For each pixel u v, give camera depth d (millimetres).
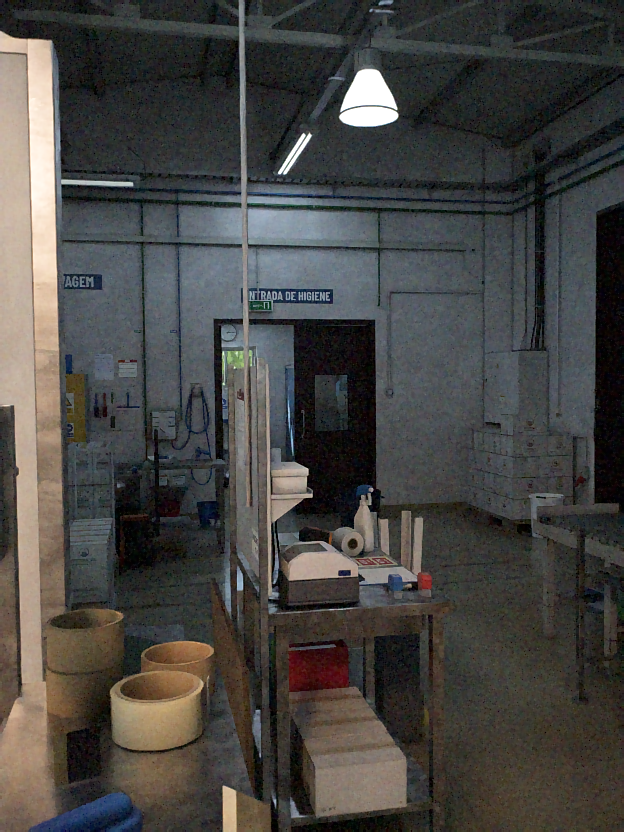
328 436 9758
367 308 9628
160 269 9114
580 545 3945
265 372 2414
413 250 9714
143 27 5703
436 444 9881
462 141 9783
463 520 9196
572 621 5313
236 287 9298
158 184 9069
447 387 9878
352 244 9495
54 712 878
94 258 8962
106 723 857
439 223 9766
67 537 1971
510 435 8378
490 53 6240
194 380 9246
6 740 818
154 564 7113
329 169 9461
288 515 9663
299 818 2515
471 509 9375
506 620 5350
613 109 7771
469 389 9938
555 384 8969
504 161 9860
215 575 6684
